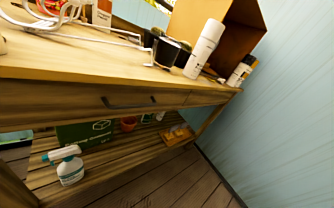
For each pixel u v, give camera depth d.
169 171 0.982
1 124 0.183
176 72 0.423
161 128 1.012
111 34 0.478
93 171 0.568
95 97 0.242
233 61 0.821
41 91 0.183
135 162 0.686
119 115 0.321
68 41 0.250
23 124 0.202
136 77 0.247
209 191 0.988
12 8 0.266
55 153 0.359
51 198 0.446
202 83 0.455
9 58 0.141
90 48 0.269
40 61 0.160
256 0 0.450
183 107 0.515
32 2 0.364
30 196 0.367
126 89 0.273
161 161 1.025
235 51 0.805
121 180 0.789
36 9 0.333
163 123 1.082
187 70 0.421
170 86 0.322
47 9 0.327
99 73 0.198
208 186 1.021
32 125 0.211
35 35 0.211
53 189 0.466
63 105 0.216
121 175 0.812
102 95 0.248
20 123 0.197
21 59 0.148
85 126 0.520
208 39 0.355
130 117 0.858
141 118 0.960
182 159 1.135
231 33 0.814
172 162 1.063
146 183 0.837
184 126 0.984
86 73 0.183
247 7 0.530
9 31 0.187
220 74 0.900
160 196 0.809
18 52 0.156
